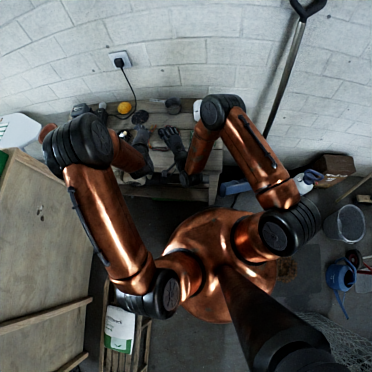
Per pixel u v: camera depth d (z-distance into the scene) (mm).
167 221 1519
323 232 1326
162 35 582
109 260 288
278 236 351
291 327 84
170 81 806
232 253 496
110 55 660
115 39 598
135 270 299
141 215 1560
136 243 320
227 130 424
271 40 541
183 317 1260
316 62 574
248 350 94
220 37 569
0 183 644
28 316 749
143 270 312
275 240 360
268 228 371
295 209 347
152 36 587
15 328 633
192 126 837
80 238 1313
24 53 609
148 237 1494
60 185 1091
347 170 1064
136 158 475
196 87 828
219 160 768
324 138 1025
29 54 620
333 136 984
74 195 261
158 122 867
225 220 541
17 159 741
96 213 267
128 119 898
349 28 407
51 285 979
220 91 834
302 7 372
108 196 279
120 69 747
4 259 674
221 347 1148
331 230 1204
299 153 1252
